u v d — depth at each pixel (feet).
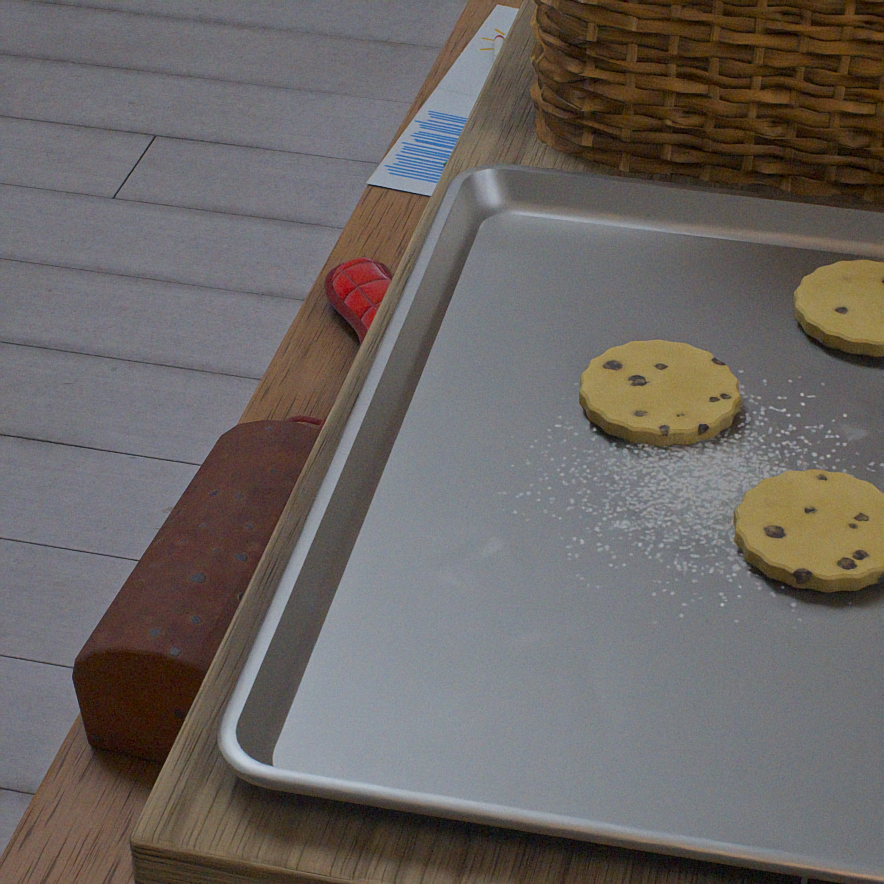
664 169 3.401
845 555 2.633
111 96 8.694
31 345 7.358
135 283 7.652
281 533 2.721
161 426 7.011
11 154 8.339
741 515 2.691
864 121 3.277
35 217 7.987
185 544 3.856
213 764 2.413
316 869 2.298
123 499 6.722
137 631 3.677
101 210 8.027
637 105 3.337
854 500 2.715
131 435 6.973
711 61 3.275
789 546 2.646
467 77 5.705
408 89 8.752
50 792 3.735
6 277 7.677
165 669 3.643
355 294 4.778
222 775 2.400
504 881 2.284
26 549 6.535
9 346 7.351
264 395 4.626
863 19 3.180
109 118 8.557
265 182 8.188
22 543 6.557
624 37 3.289
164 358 7.302
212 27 9.160
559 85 3.407
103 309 7.526
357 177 8.220
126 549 6.539
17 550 6.531
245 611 2.609
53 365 7.268
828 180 3.344
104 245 7.842
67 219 7.977
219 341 7.381
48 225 7.945
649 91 3.327
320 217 7.998
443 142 5.447
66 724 5.965
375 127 8.513
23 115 8.572
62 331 7.421
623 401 2.872
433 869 2.296
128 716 3.737
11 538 6.575
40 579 6.430
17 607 6.334
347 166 8.282
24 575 6.443
